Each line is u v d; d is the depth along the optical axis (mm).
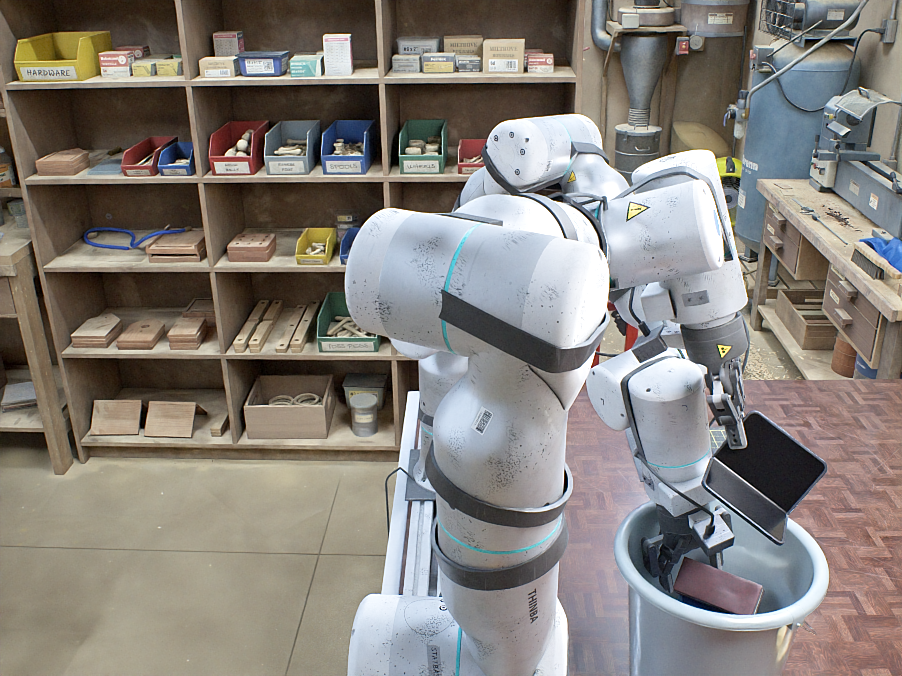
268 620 2599
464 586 728
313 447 3304
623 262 961
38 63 2777
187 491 3209
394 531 1720
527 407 641
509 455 648
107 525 3027
